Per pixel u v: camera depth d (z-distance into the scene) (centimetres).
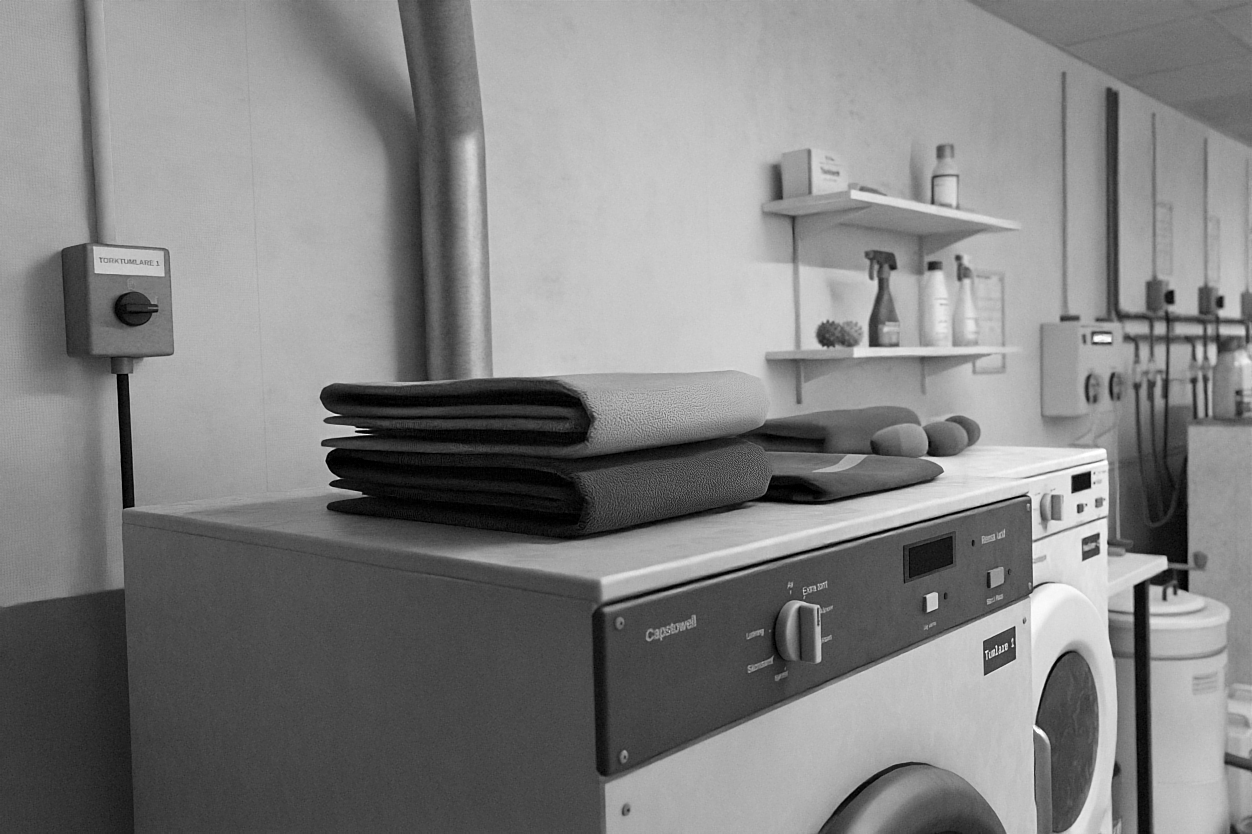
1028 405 341.2
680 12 212.1
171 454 137.5
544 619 74.4
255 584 100.8
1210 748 275.4
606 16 196.5
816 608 85.1
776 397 237.8
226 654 105.2
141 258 127.5
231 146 143.2
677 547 82.5
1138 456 396.1
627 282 201.2
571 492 88.3
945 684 108.4
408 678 85.4
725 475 99.2
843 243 258.1
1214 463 366.2
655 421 91.9
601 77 195.6
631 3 201.5
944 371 283.7
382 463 112.5
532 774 76.0
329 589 92.4
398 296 163.0
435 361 159.6
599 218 195.5
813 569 89.5
